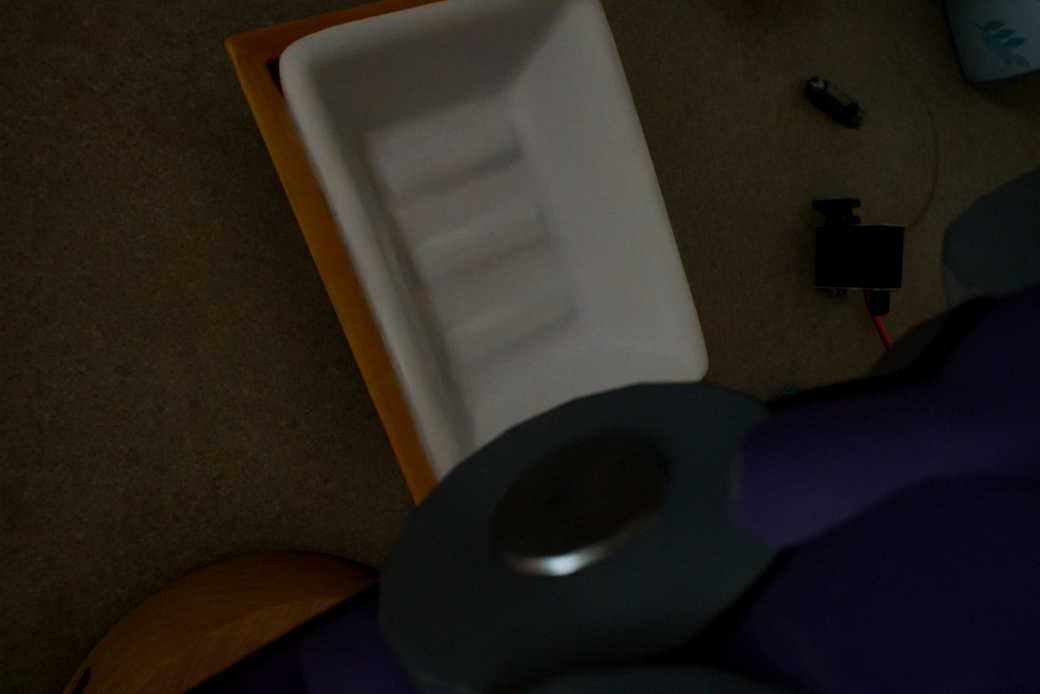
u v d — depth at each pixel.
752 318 0.299
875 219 0.335
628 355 0.227
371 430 0.223
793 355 0.310
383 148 0.201
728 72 0.292
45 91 0.183
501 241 0.215
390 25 0.173
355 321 0.183
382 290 0.172
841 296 0.325
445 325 0.210
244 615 0.163
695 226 0.284
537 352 0.225
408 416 0.189
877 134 0.336
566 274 0.229
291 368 0.212
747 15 0.297
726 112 0.292
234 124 0.204
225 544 0.204
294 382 0.212
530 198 0.223
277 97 0.174
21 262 0.181
